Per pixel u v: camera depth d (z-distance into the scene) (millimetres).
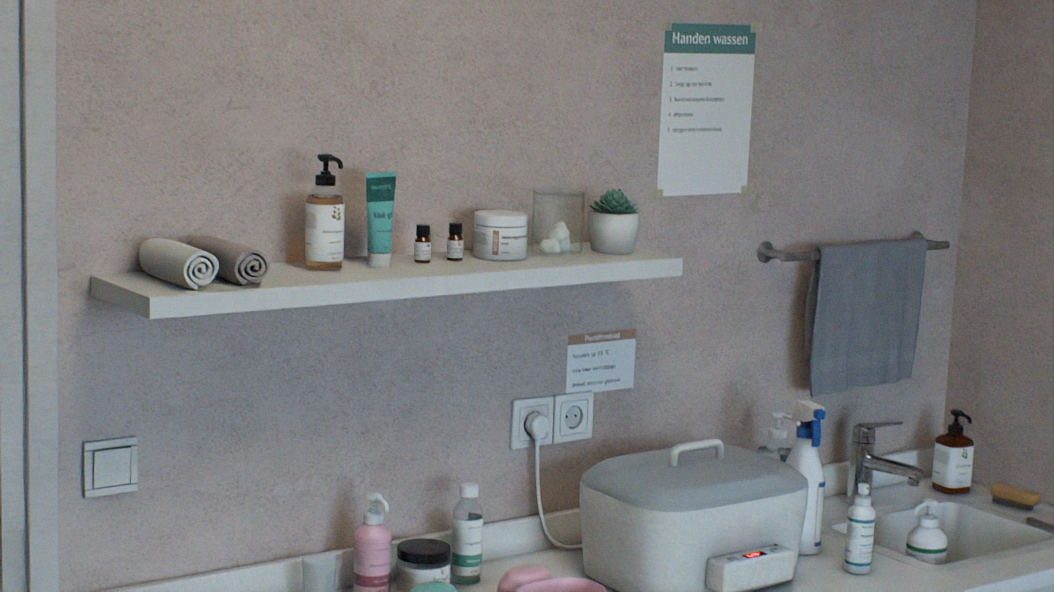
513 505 2998
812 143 3272
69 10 2411
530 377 2975
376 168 2734
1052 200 3360
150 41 2486
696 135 3102
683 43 3052
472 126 2826
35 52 2380
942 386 3596
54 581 2519
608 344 3061
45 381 2463
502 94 2850
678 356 3163
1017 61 3404
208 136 2561
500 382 2940
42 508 2490
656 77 3030
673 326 3144
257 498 2705
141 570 2609
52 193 2425
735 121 3151
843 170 3331
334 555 2768
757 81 3168
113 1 2445
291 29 2611
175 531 2632
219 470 2659
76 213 2463
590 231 2878
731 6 3104
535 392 2986
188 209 2561
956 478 3447
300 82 2634
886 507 3350
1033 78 3376
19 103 2391
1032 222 3401
